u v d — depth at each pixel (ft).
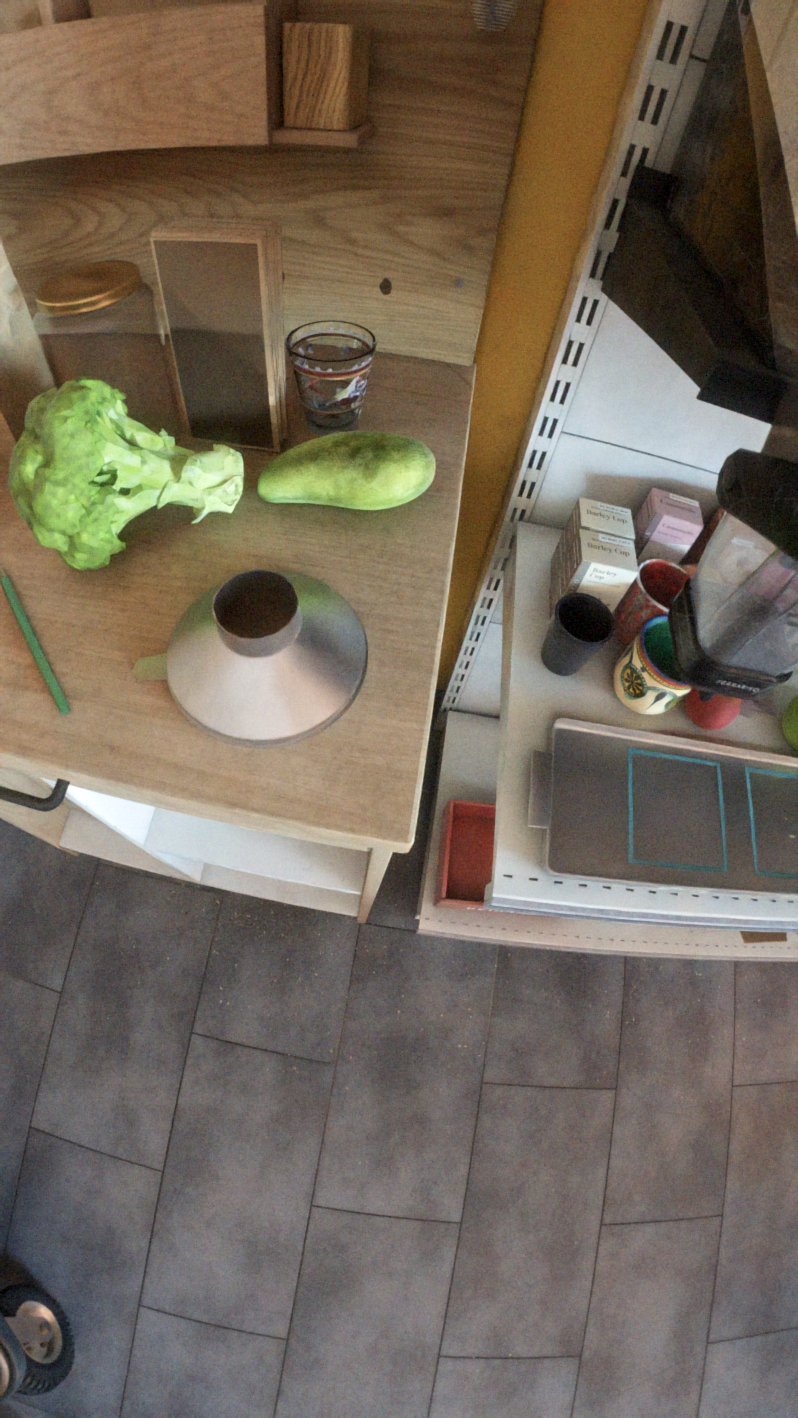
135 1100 2.955
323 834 1.124
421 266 1.640
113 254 1.652
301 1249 2.594
